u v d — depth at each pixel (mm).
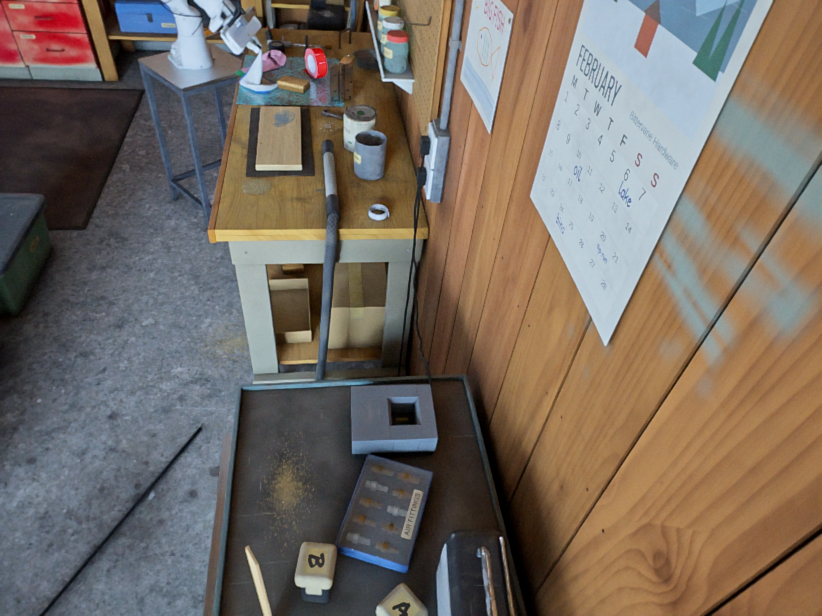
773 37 393
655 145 531
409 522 924
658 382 541
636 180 564
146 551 1814
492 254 1058
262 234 1602
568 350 738
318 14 2946
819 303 363
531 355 871
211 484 1993
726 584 456
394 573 895
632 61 566
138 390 2243
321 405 1108
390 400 1060
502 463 1033
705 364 474
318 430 1067
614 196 608
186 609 1706
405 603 769
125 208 3058
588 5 654
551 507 812
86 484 1954
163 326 2490
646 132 545
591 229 661
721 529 460
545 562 841
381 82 2351
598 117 638
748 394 426
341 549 893
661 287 532
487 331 1104
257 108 2088
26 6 3666
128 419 2147
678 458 514
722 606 462
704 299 472
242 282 1768
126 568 1773
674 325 514
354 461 1028
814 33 360
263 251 1647
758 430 417
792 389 386
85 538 1826
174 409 2196
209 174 3358
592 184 656
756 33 406
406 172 1871
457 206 1319
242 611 838
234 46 2044
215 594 842
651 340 551
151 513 1902
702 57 463
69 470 1984
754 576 427
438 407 1128
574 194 703
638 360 574
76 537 1826
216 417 2187
